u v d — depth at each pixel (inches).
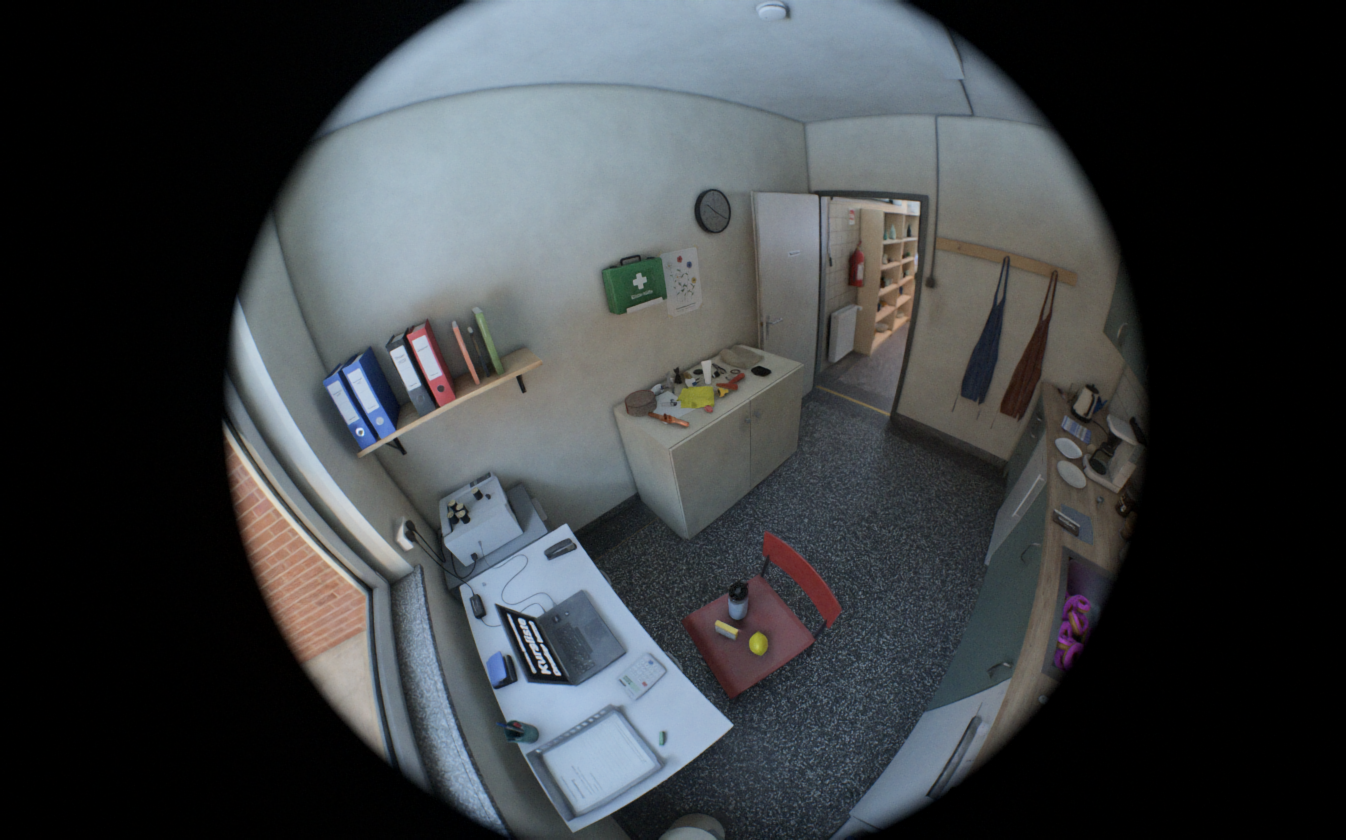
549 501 76.28
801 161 89.38
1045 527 31.61
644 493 91.42
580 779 21.45
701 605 67.91
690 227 73.89
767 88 54.39
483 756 20.48
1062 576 23.48
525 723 25.61
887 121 63.67
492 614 41.09
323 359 33.61
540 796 21.19
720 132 66.88
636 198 62.07
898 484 87.76
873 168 76.16
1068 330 50.32
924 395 98.95
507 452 64.65
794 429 96.63
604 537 87.44
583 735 26.49
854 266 130.70
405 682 23.29
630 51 33.95
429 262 41.80
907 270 178.50
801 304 108.41
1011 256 56.63
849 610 60.37
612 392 77.74
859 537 75.96
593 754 24.42
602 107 47.90
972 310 73.77
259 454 16.86
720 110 63.76
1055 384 58.48
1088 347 46.21
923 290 84.18
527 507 62.40
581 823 16.48
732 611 46.42
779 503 90.47
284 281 23.25
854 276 133.20
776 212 83.04
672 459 64.65
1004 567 42.91
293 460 22.60
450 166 36.95
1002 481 77.35
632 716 28.98
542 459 71.17
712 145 67.33
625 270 63.32
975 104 37.03
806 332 117.47
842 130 75.66
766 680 51.15
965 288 72.77
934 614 53.22
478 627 38.89
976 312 72.96
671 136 59.94
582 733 26.71
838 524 80.78
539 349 61.93
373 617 26.84
